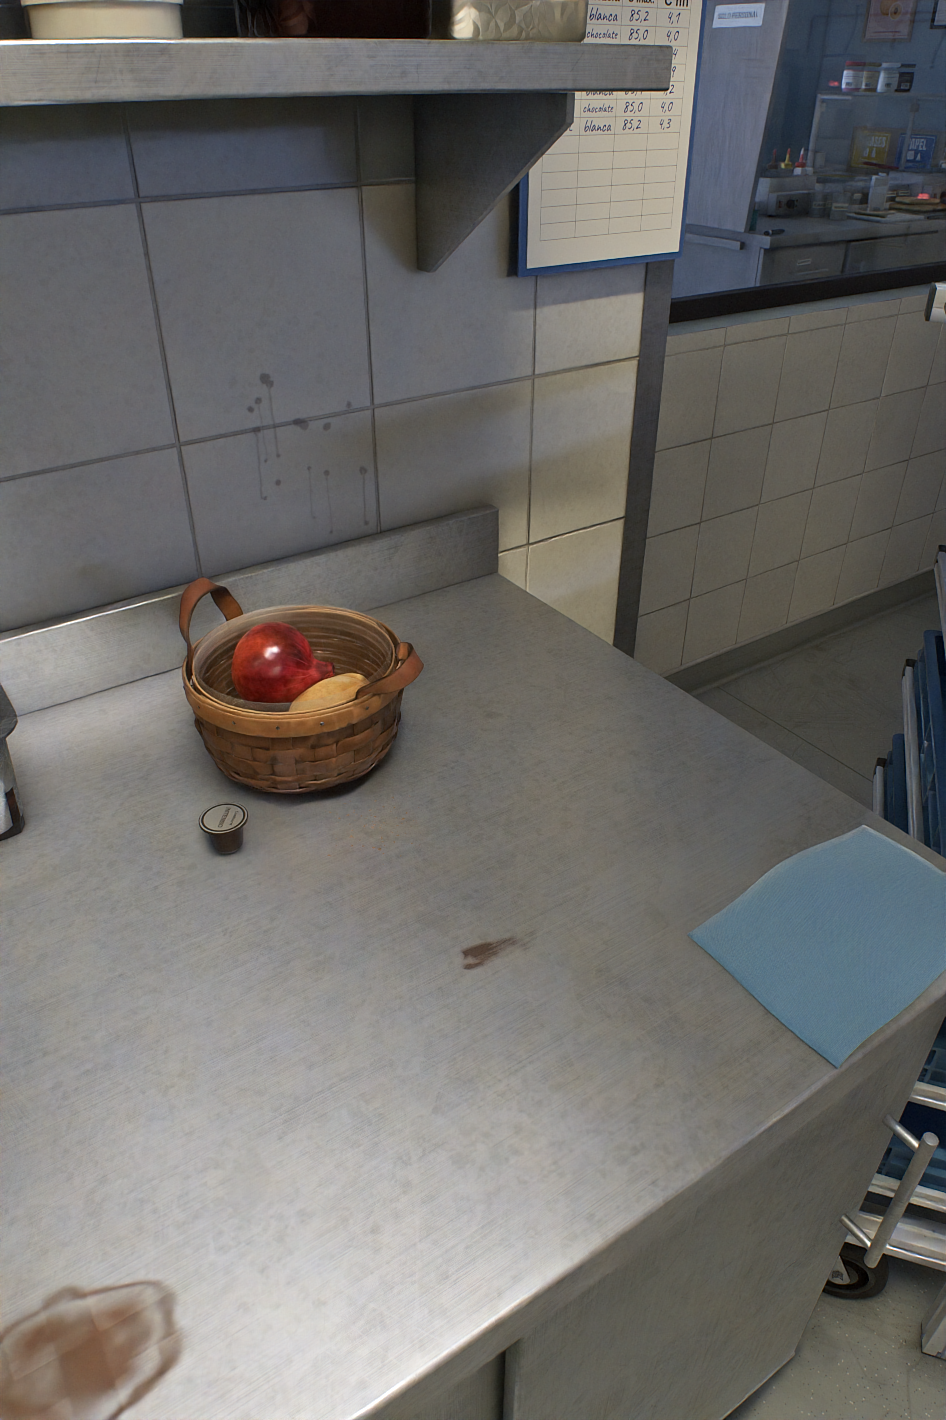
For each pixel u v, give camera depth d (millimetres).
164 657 938
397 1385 426
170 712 887
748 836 738
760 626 2588
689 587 2338
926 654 1305
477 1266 471
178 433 863
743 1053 574
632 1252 507
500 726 864
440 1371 438
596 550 1235
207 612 941
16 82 484
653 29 905
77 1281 464
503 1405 634
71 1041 583
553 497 1151
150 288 793
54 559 853
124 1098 550
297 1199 500
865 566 2745
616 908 675
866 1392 1184
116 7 539
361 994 614
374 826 751
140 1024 594
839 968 626
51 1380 427
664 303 1102
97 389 806
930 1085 1017
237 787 793
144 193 755
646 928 659
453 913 673
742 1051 575
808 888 688
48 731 862
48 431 800
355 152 832
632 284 1067
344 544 1006
